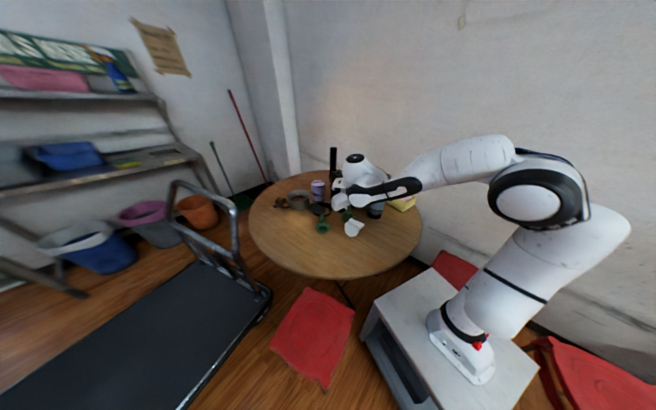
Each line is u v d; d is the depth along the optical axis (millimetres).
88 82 1156
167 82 1400
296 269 660
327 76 1219
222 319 909
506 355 614
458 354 577
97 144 1272
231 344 827
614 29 574
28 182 935
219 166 1943
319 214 940
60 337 1063
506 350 626
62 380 733
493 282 408
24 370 959
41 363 978
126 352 797
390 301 742
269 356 1008
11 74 969
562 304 1012
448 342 593
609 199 730
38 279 1051
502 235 1022
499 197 304
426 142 1031
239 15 1445
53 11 1015
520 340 1135
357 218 927
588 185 743
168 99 1440
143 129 1402
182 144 1550
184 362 773
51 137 1141
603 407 622
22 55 990
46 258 1325
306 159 1801
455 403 516
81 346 814
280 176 2016
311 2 1061
